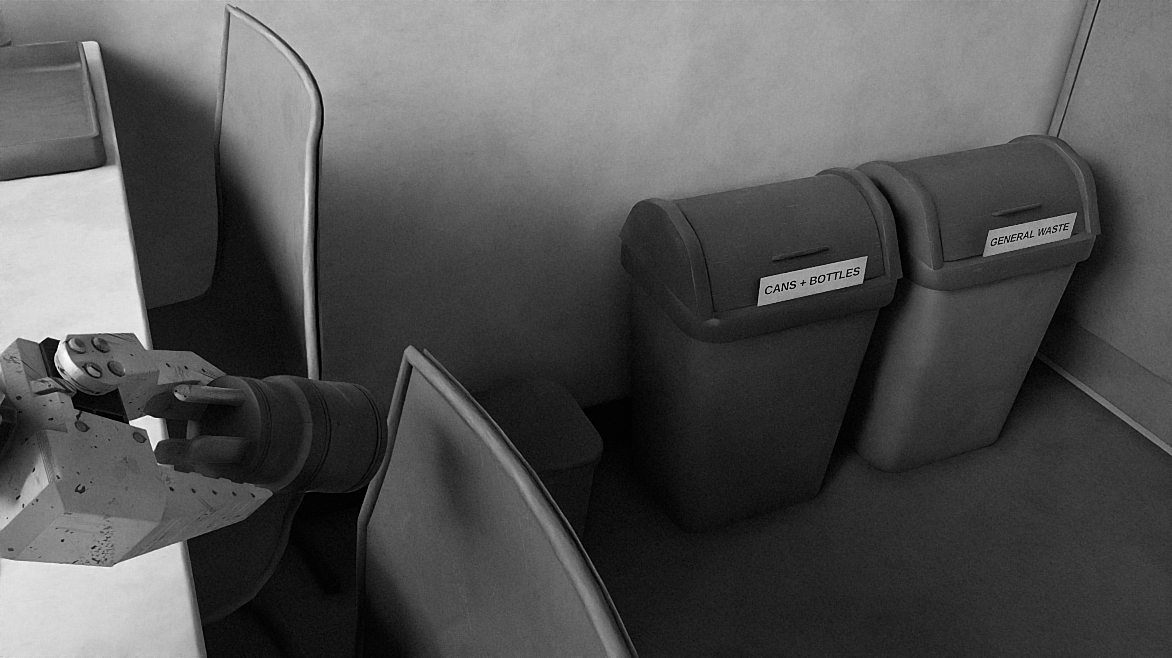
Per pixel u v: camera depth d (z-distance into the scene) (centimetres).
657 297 135.8
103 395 33.7
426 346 145.1
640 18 132.1
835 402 147.5
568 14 127.7
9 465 30.2
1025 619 141.3
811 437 150.0
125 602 44.7
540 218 141.8
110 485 30.6
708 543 151.0
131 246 70.4
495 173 135.2
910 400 155.9
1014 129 171.2
